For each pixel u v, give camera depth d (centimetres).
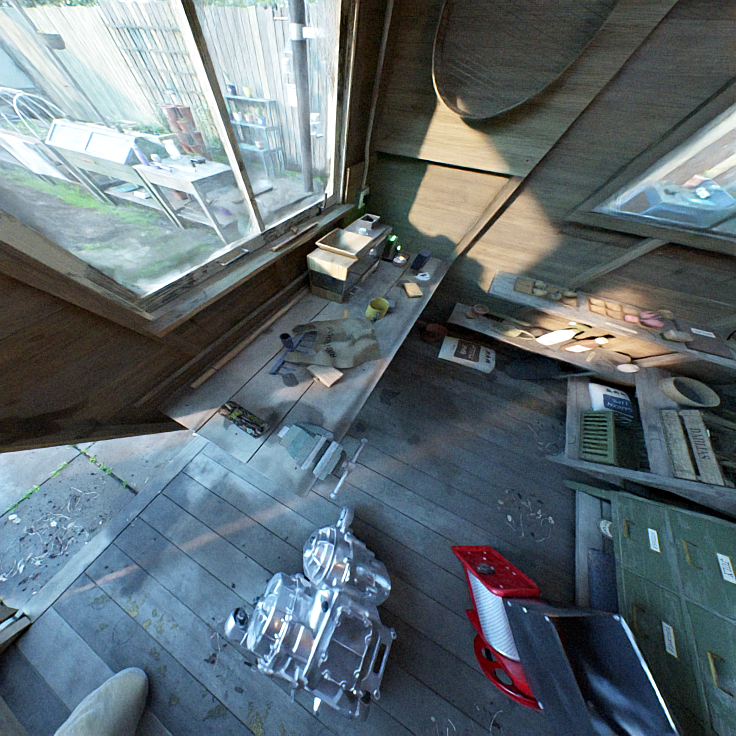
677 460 89.1
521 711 79.8
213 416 65.0
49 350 41.7
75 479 116.1
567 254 94.7
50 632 86.4
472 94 64.5
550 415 146.6
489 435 137.4
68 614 89.2
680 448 90.4
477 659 79.6
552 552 105.9
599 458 111.8
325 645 73.2
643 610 76.6
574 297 97.2
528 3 49.5
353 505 113.9
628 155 64.7
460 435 136.8
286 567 99.5
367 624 76.5
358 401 69.5
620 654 61.5
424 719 78.1
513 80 59.3
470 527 110.3
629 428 128.0
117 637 86.3
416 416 142.9
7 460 120.0
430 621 91.6
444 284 140.5
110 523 105.9
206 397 68.4
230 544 103.3
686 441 95.4
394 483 120.3
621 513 96.0
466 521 111.7
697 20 45.7
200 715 77.0
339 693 68.7
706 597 68.9
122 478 117.1
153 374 67.4
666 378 112.7
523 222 91.3
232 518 109.0
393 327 88.5
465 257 117.2
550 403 151.7
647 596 77.9
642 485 113.3
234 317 84.4
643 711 56.7
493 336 128.2
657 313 88.8
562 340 116.7
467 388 156.2
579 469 117.7
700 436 87.8
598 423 122.9
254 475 120.1
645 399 107.6
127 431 67.3
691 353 83.4
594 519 107.9
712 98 50.8
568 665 57.2
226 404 62.5
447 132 74.0
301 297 94.3
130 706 72.6
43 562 97.6
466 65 57.0
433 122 73.3
